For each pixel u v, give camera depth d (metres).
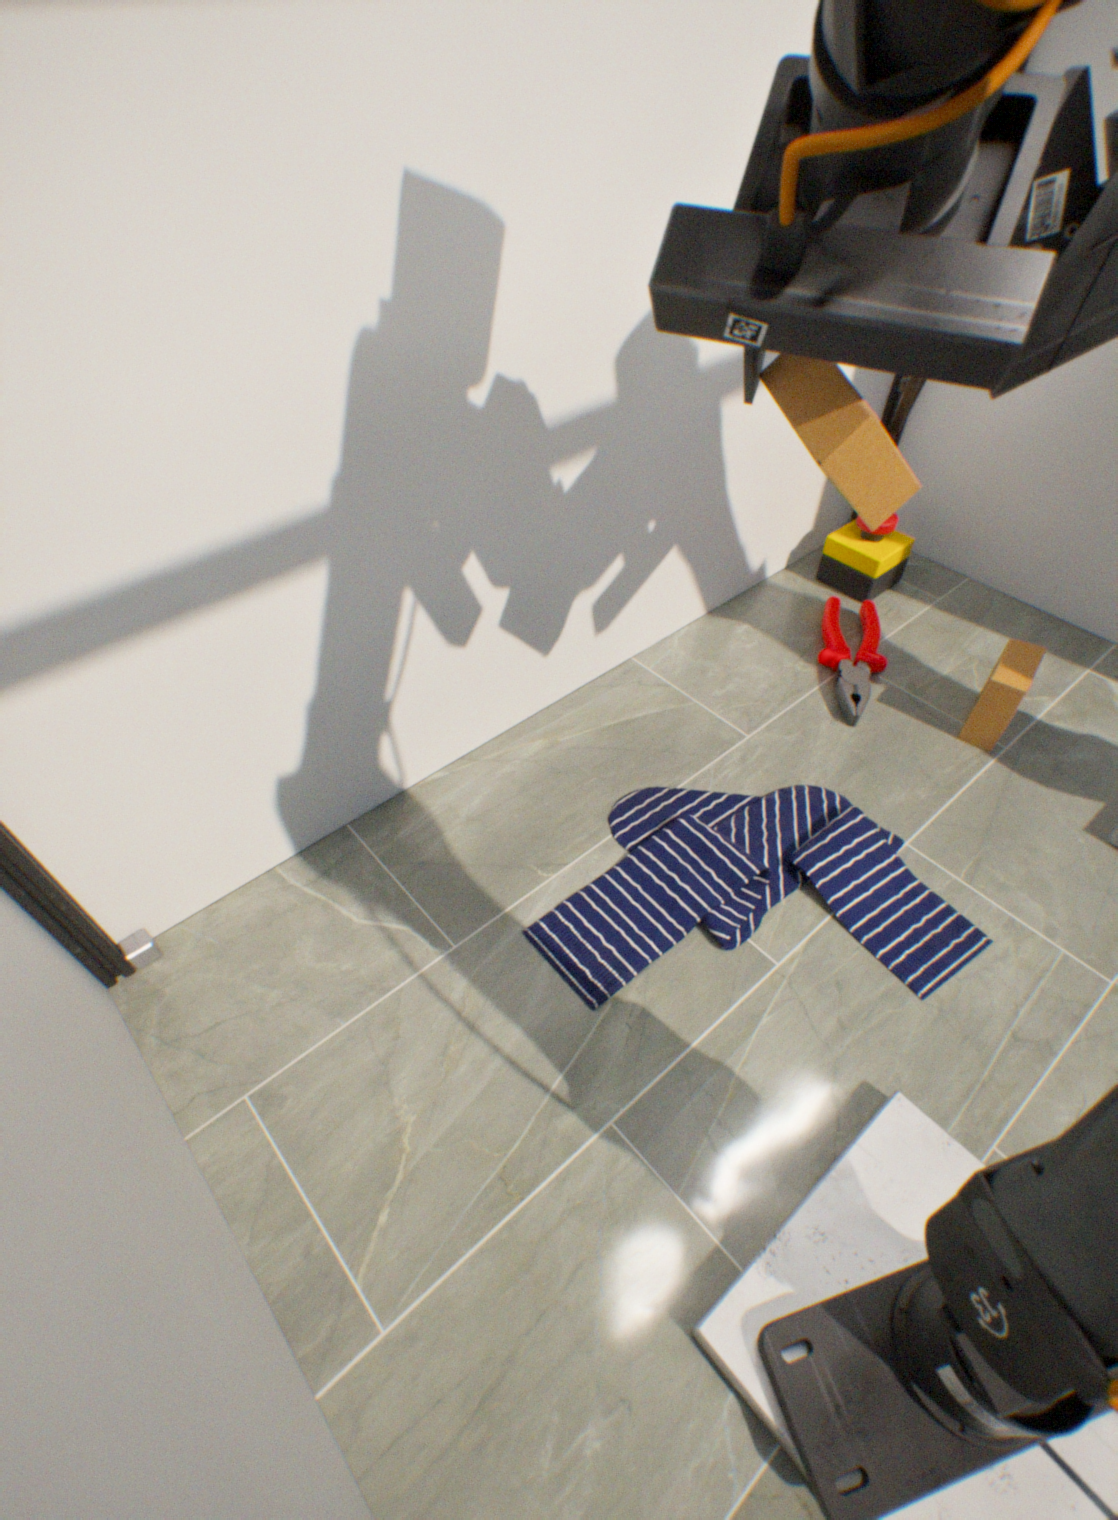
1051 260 0.226
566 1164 0.439
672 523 0.664
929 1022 0.493
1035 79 0.258
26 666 0.378
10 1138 0.237
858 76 0.207
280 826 0.561
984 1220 0.266
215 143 0.311
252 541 0.419
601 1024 0.495
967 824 0.603
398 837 0.600
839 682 0.695
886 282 0.237
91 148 0.289
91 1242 0.245
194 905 0.549
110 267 0.311
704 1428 0.360
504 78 0.368
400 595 0.510
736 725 0.681
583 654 0.690
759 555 0.796
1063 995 0.505
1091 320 0.298
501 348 0.451
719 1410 0.364
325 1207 0.425
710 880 0.557
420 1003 0.506
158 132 0.298
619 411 0.544
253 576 0.431
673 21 0.408
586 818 0.611
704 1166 0.437
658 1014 0.500
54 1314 0.198
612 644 0.711
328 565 0.459
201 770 0.485
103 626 0.392
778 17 0.448
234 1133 0.452
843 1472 0.330
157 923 0.535
